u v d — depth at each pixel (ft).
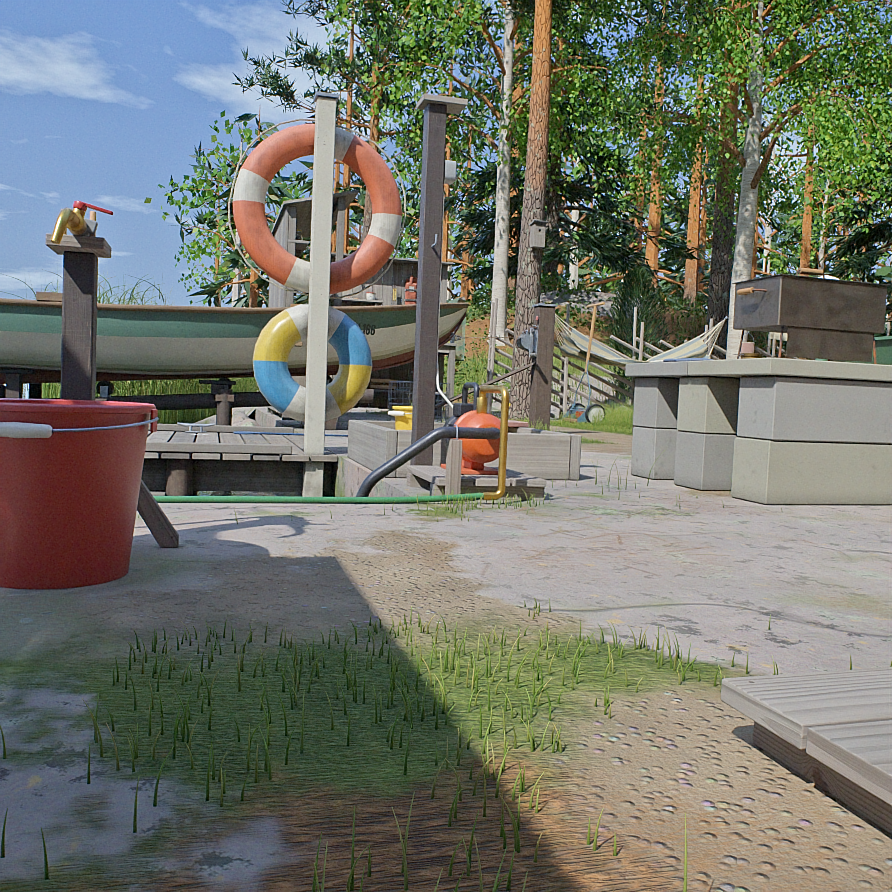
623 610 3.883
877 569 5.102
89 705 2.478
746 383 8.542
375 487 9.414
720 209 43.116
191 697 2.584
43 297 16.449
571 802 2.011
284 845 1.766
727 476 9.330
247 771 2.103
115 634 3.187
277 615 3.559
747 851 1.810
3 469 3.698
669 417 10.344
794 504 8.274
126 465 3.984
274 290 27.168
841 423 8.332
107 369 17.930
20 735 2.242
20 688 2.583
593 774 2.167
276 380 12.185
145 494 4.836
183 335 17.334
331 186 11.916
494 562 4.880
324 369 12.063
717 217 43.119
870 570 5.062
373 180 12.392
